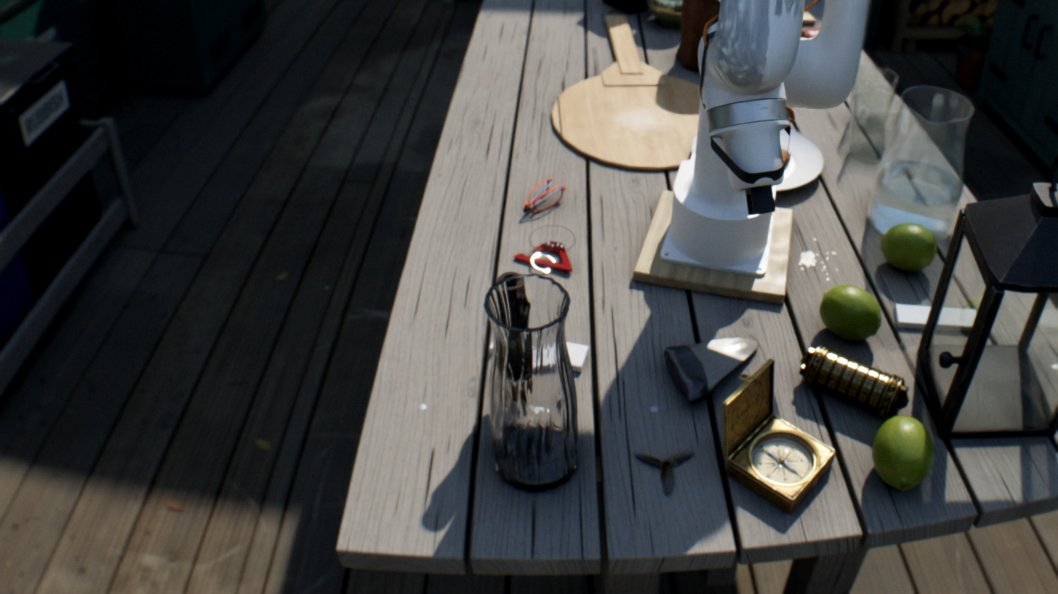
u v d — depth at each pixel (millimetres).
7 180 1395
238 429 1344
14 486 1050
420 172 2328
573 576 1179
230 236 1905
